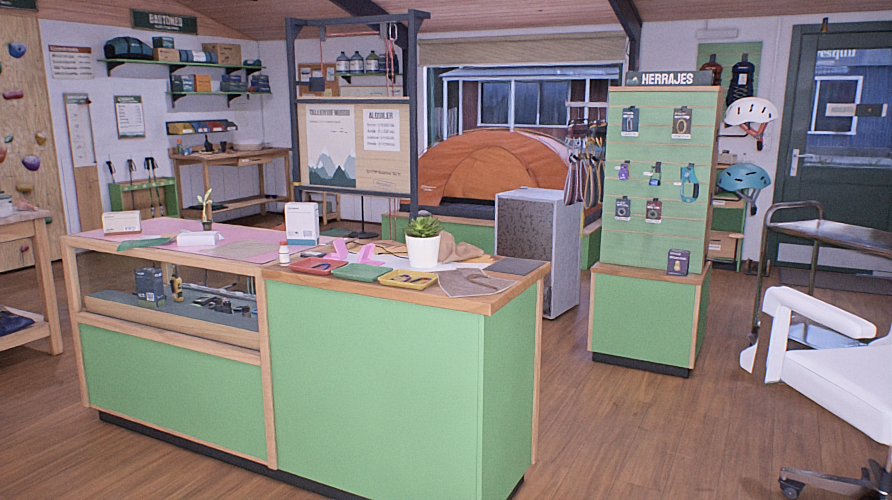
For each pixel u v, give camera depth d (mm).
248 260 2503
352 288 2220
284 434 2552
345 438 2408
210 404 2719
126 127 6730
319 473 2507
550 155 6160
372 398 2309
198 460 2825
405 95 7228
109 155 6609
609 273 3700
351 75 7488
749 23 5742
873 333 2033
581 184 4101
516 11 6251
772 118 3375
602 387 3532
